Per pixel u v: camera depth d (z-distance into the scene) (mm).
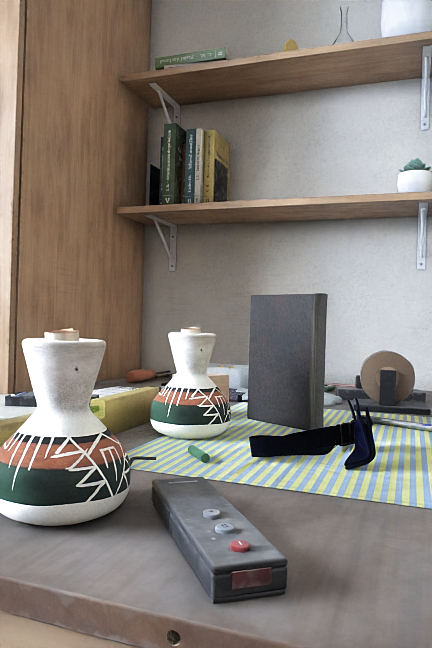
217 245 1585
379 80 1418
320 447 616
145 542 380
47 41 1200
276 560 309
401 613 294
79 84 1319
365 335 1440
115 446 430
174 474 549
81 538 384
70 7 1275
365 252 1442
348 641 267
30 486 385
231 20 1575
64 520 391
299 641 266
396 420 840
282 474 559
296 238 1506
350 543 388
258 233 1543
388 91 1424
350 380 1453
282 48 1523
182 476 546
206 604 299
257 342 864
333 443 622
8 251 1120
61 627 309
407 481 545
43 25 1185
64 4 1253
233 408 982
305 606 299
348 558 363
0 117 1130
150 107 1664
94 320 1413
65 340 425
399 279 1412
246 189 1556
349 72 1378
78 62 1312
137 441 697
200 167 1428
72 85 1293
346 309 1458
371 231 1437
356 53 1280
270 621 283
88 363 420
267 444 600
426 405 1014
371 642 266
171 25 1641
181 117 1628
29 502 385
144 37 1623
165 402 708
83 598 303
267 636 269
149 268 1661
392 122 1420
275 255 1526
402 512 457
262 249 1539
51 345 406
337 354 1465
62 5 1246
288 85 1466
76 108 1311
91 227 1388
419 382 1393
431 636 273
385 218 1425
